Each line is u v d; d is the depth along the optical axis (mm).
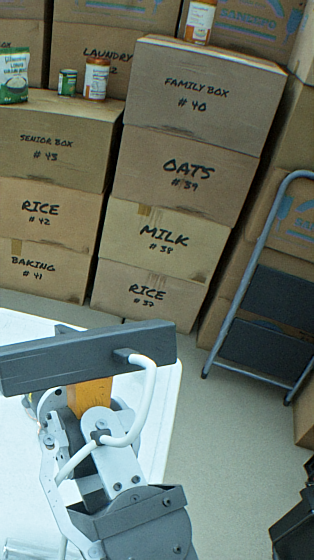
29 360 268
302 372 1638
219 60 1014
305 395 1662
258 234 1392
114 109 1431
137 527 275
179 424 1703
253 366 1702
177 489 276
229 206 1415
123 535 273
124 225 1658
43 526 676
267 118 1099
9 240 1918
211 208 1451
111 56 1394
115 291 1946
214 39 1195
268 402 1778
